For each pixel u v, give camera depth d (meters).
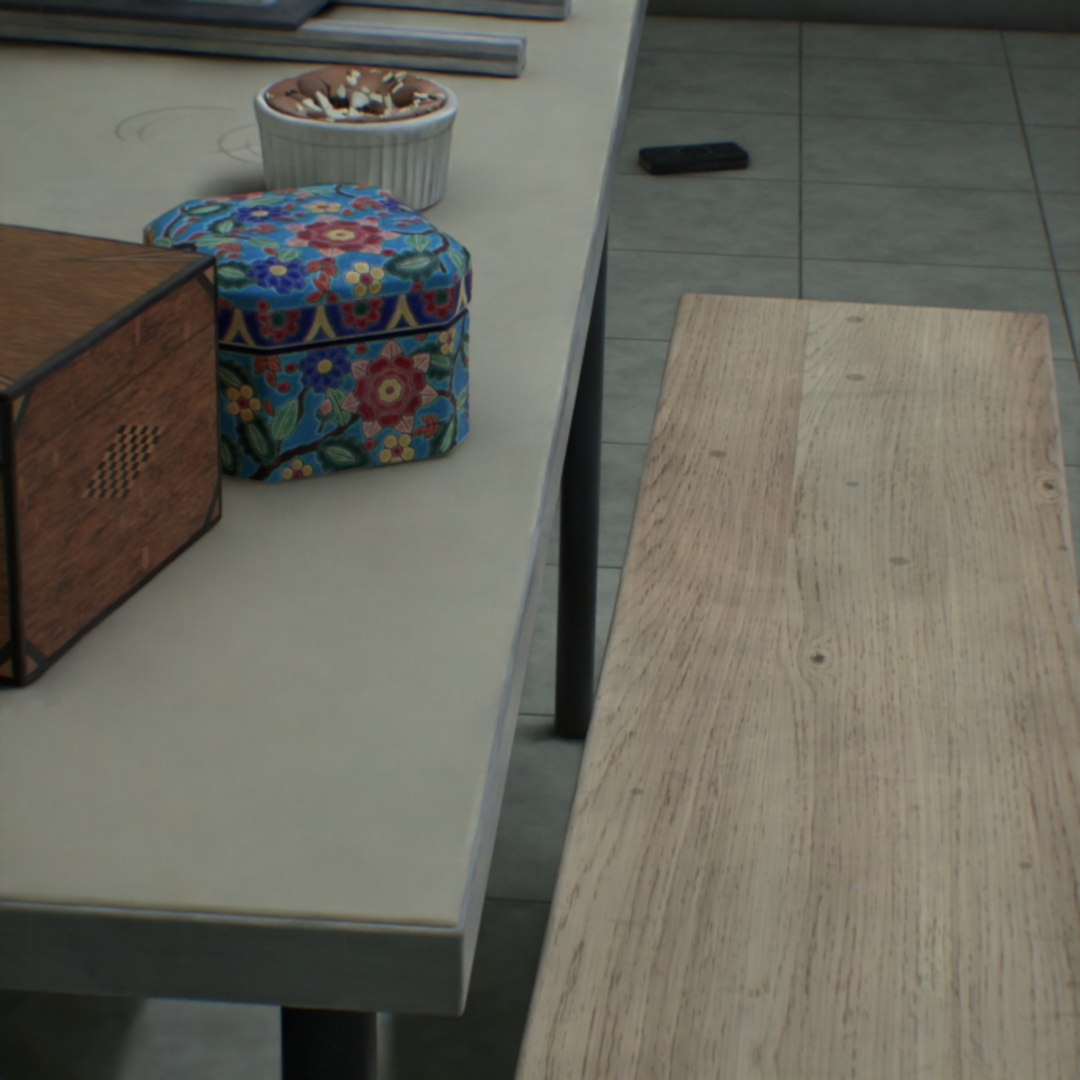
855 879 1.509
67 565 1.048
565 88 1.708
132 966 0.917
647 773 1.603
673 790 1.587
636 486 3.068
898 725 1.657
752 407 2.072
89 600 1.068
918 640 1.753
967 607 1.794
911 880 1.509
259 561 1.131
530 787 2.502
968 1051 1.373
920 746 1.636
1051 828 1.558
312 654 1.062
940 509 1.923
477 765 0.992
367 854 0.939
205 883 0.922
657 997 1.409
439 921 0.905
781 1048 1.373
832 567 1.841
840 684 1.700
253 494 1.187
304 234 1.202
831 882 1.506
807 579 1.825
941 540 1.880
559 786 2.505
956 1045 1.378
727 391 2.098
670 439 2.018
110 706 1.024
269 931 0.908
